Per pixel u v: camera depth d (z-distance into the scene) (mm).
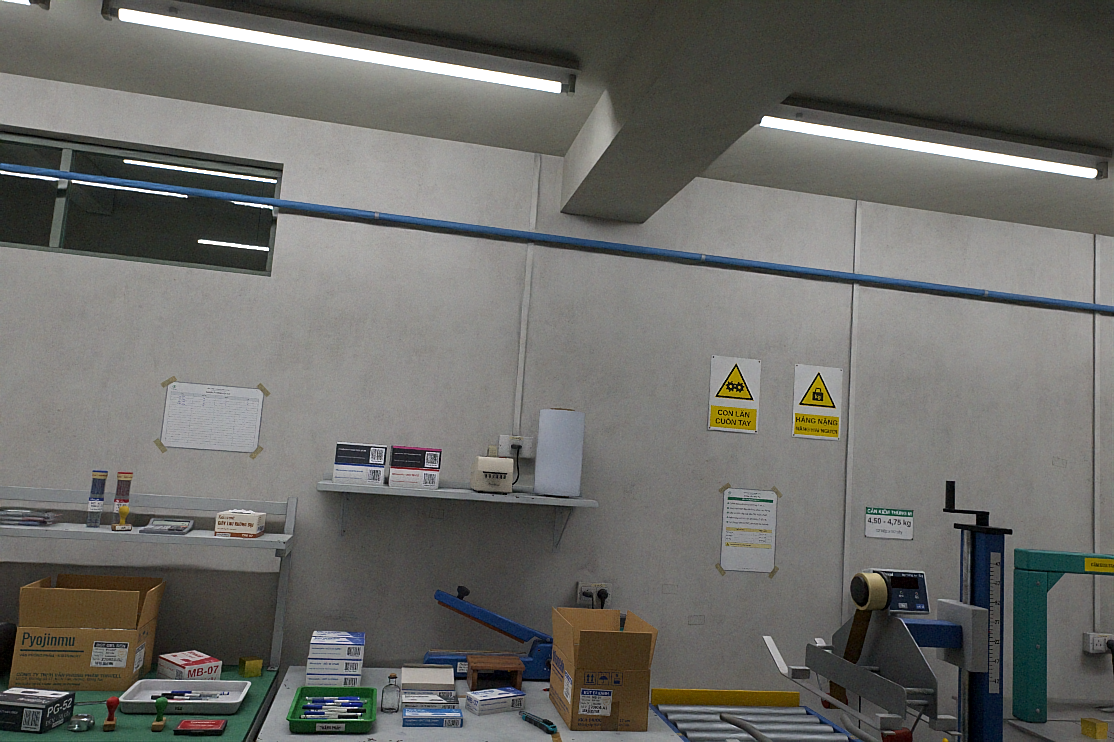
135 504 2607
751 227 3168
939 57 2146
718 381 3079
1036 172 2860
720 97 1999
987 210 3280
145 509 2650
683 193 3125
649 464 2999
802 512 3101
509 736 2150
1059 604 3281
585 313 3004
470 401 2890
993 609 2173
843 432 3165
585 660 2254
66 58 2544
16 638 2250
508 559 2865
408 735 2101
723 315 3111
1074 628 3285
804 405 3140
